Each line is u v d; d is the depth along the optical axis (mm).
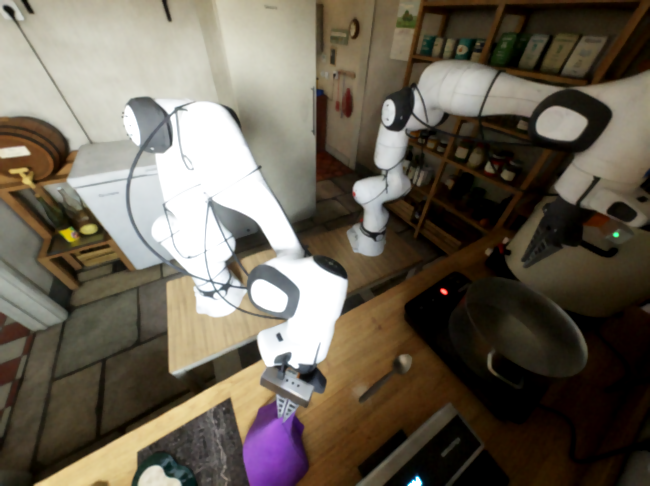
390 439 500
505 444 548
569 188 391
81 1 1430
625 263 581
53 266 1623
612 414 603
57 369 1384
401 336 729
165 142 441
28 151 1401
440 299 763
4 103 1499
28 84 1505
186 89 1924
